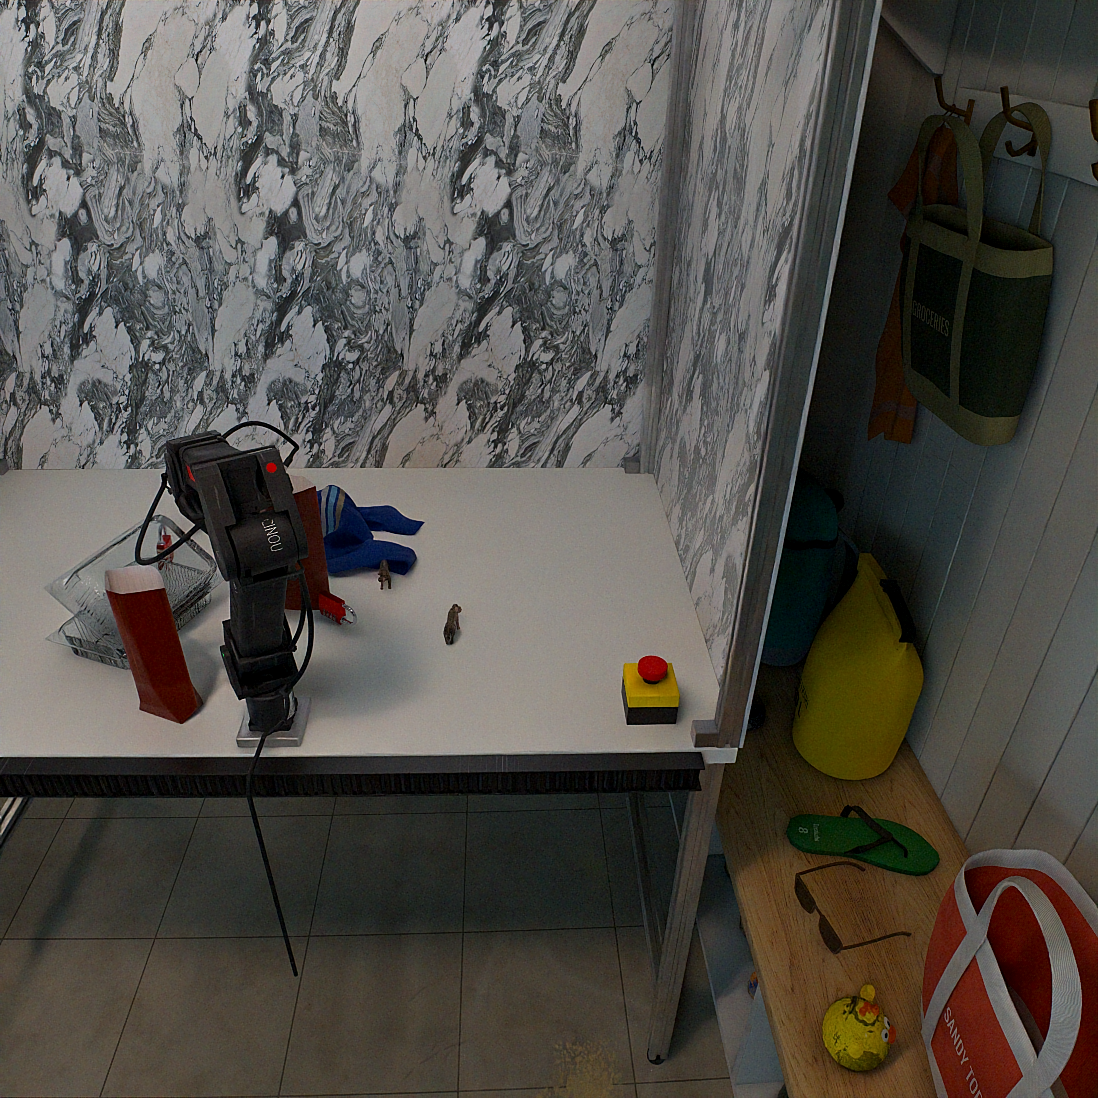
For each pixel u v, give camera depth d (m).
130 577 1.080
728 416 1.165
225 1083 1.530
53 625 1.308
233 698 1.180
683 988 1.713
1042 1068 0.844
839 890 1.389
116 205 1.487
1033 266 1.132
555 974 1.735
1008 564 1.335
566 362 1.681
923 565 1.614
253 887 1.892
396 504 1.656
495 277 1.587
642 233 1.555
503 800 2.126
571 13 1.362
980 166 1.139
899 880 1.406
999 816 1.360
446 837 2.025
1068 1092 1.057
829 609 2.064
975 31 1.384
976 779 1.430
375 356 1.659
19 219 1.491
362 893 1.888
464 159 1.475
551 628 1.332
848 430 1.993
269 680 1.107
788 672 1.861
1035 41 1.225
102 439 1.726
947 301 1.292
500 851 1.994
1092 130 1.001
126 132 1.425
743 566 0.988
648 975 1.736
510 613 1.363
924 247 1.337
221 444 0.978
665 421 1.643
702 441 1.326
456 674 1.235
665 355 1.638
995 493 1.369
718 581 1.227
